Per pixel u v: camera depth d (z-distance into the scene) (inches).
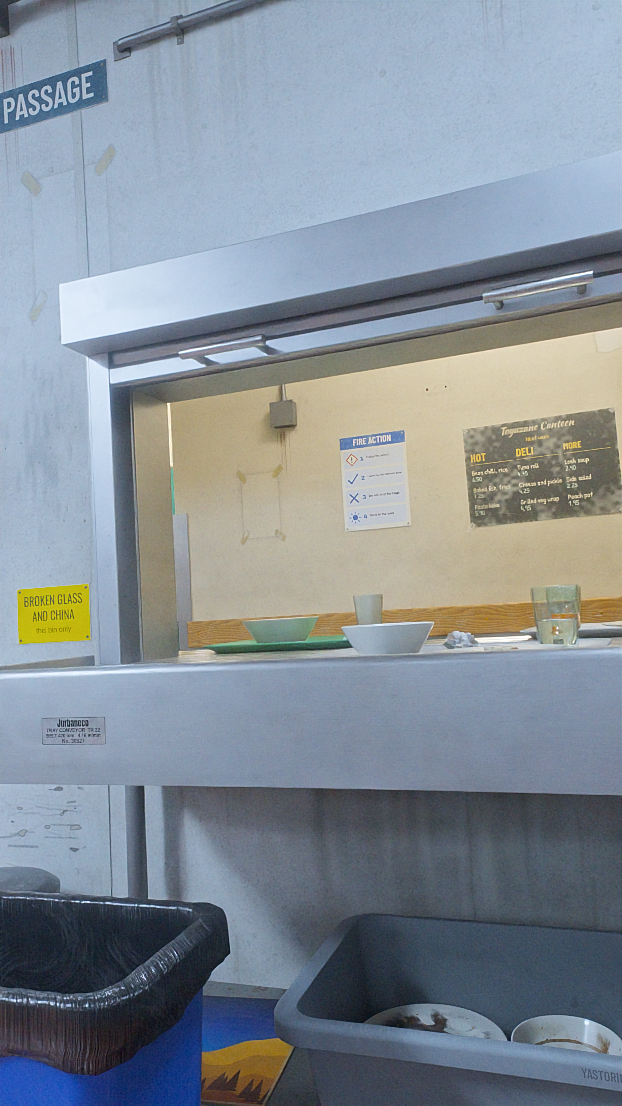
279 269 60.26
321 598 141.94
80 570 72.87
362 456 140.66
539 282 54.34
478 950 54.15
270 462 146.79
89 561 72.59
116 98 74.26
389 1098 42.22
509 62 62.02
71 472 73.79
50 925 43.49
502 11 62.44
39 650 73.90
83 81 75.45
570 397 129.35
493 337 64.23
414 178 64.09
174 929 40.96
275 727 41.50
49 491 74.51
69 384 74.40
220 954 37.96
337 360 67.57
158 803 68.82
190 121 71.45
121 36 74.41
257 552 146.68
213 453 150.91
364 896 62.25
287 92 68.34
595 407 127.96
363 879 62.35
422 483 136.84
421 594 135.83
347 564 140.63
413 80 64.57
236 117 69.89
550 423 130.09
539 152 60.85
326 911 63.22
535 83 61.25
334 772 40.28
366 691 39.95
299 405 145.44
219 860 66.58
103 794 70.59
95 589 72.08
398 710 39.34
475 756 37.96
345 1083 42.93
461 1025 50.43
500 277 58.35
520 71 61.69
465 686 38.30
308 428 144.59
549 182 53.81
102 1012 31.37
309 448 144.31
